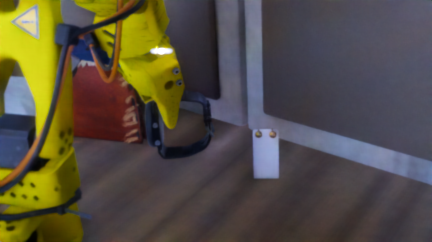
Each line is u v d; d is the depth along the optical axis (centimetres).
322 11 54.8
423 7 48.9
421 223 52.1
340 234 51.4
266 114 64.8
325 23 55.1
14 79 83.5
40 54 33.8
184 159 63.4
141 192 58.6
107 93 64.0
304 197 56.3
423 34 49.9
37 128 34.8
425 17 49.2
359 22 53.0
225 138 66.7
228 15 62.9
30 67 34.2
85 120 67.1
